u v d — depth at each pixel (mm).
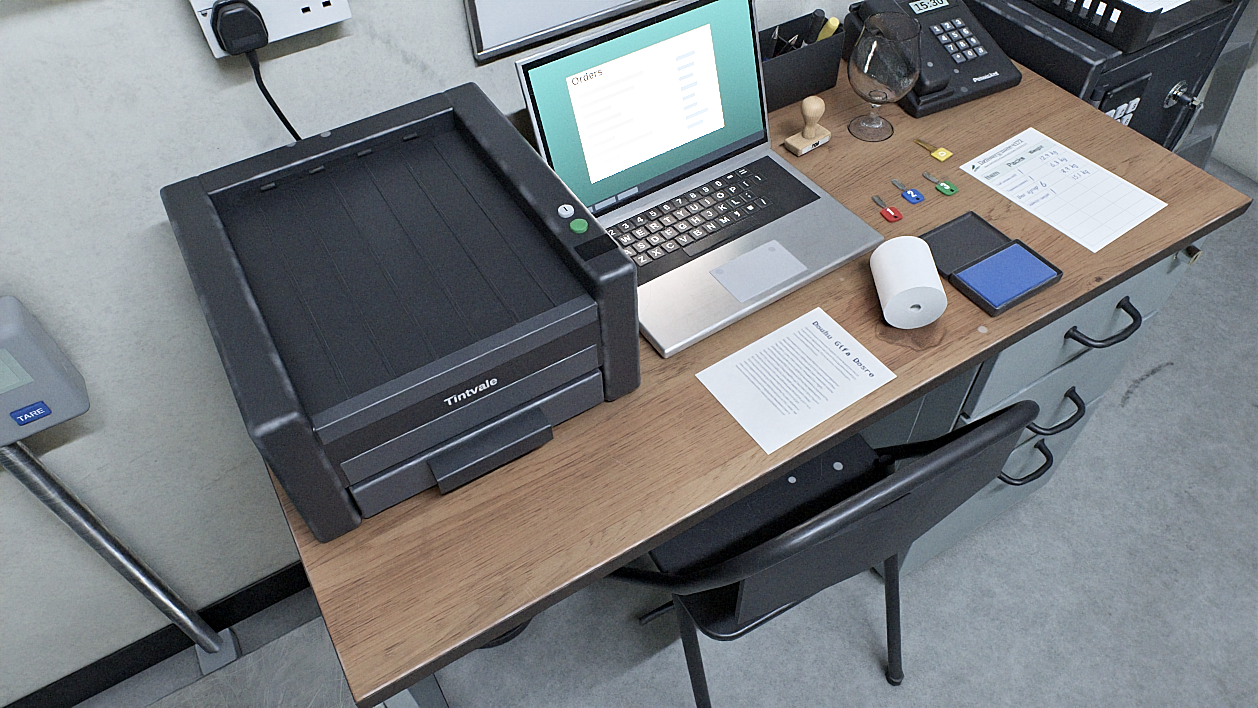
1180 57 1335
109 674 1461
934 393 1173
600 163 1038
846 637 1497
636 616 1536
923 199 1104
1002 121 1211
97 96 866
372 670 735
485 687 1464
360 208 889
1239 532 1599
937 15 1291
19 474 1023
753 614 879
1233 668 1439
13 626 1281
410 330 774
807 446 868
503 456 819
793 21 1241
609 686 1457
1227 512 1627
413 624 761
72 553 1247
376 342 765
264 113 967
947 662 1463
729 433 882
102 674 1452
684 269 1018
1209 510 1631
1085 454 1722
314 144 918
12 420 948
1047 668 1450
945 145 1180
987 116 1220
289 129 947
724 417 895
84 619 1350
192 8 858
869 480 1178
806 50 1197
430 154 945
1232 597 1519
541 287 802
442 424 785
